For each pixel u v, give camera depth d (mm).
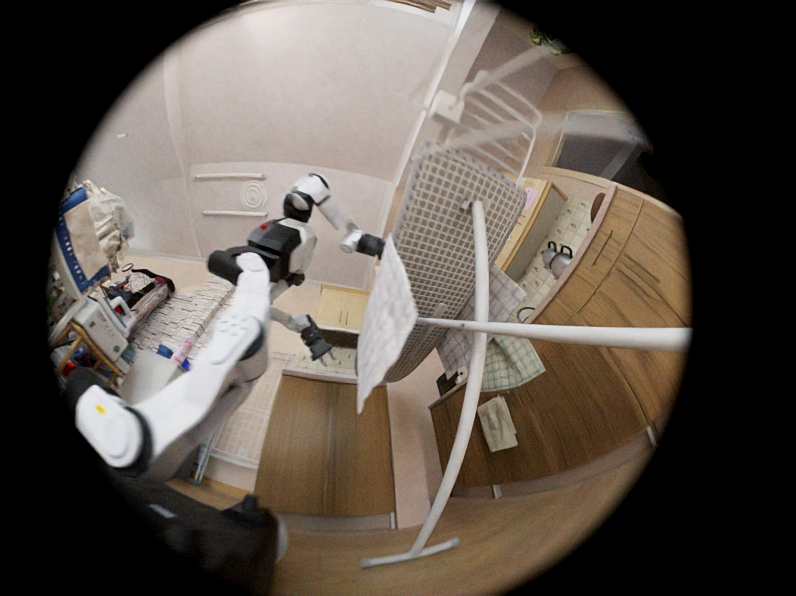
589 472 236
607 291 396
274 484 565
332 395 1040
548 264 756
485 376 530
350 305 2166
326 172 1879
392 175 1906
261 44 506
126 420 107
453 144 163
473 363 336
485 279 355
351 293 2355
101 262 278
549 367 640
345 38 606
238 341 325
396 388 1178
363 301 2284
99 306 273
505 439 701
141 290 1484
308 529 455
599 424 295
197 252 2254
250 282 506
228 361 291
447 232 484
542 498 324
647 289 204
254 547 94
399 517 545
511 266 1344
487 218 451
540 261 1196
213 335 316
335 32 541
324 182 558
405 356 894
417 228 478
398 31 528
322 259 2564
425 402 1696
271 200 2012
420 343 767
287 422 838
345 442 834
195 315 1630
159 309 1471
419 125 1279
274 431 777
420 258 542
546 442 506
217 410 299
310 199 551
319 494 587
